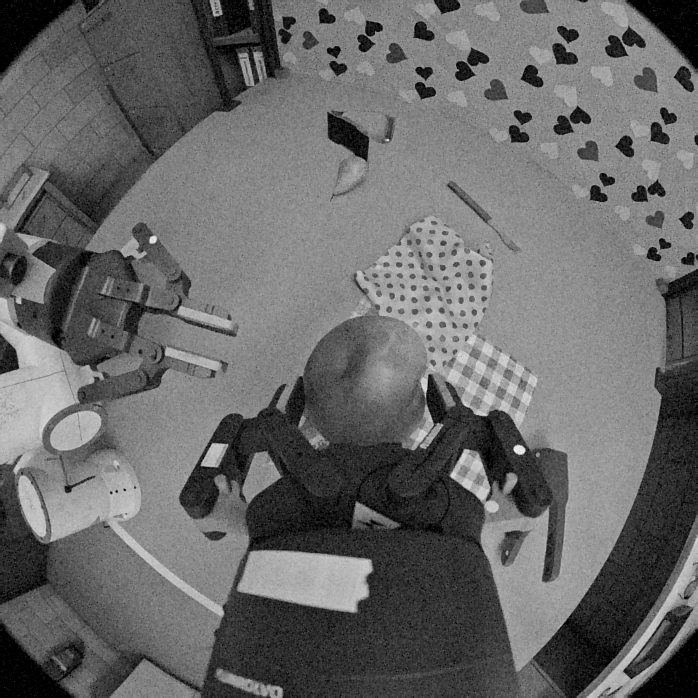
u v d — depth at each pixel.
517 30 0.216
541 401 0.414
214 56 0.369
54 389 0.138
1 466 0.845
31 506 0.149
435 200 0.488
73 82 0.454
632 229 0.456
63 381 0.149
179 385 0.402
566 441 0.399
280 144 0.515
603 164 0.382
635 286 0.482
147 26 0.258
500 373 0.421
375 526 0.071
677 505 0.468
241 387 0.406
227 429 0.115
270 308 0.432
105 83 0.686
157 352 0.134
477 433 0.117
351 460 0.099
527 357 0.429
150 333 0.418
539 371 0.424
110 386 0.122
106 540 0.889
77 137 0.811
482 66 0.359
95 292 0.118
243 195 0.480
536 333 0.439
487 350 0.428
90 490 0.254
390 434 0.150
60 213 0.771
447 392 0.140
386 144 0.521
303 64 0.548
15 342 0.127
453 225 0.477
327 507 0.077
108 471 0.318
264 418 0.124
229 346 0.418
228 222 0.466
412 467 0.084
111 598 0.778
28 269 0.078
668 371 0.599
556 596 0.323
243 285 0.439
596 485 0.379
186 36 0.420
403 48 0.402
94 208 1.321
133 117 0.737
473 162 0.523
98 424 0.185
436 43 0.352
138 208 0.477
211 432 0.390
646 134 0.216
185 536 0.349
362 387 0.139
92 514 0.240
